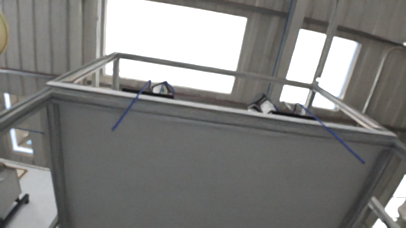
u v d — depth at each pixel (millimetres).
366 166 919
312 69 4046
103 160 881
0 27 927
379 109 4057
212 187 937
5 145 4195
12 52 3555
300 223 1031
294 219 1019
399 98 3980
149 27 3743
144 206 971
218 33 3797
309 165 906
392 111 4078
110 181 920
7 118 536
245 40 3575
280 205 983
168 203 966
